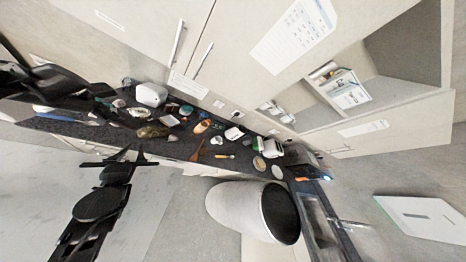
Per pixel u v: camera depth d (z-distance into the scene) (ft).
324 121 2.261
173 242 3.072
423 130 1.996
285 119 2.438
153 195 1.511
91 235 0.662
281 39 1.033
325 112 2.359
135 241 1.189
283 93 2.504
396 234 2.679
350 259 2.889
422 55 1.202
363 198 3.363
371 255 2.766
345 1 0.811
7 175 1.035
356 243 3.019
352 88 1.667
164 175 1.736
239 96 1.668
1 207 0.930
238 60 1.226
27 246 0.889
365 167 3.697
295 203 2.876
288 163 4.065
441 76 1.245
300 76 1.324
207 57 1.226
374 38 1.444
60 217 1.044
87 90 0.850
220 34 1.040
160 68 2.285
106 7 0.945
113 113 1.018
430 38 1.030
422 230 2.318
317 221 3.558
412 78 1.544
